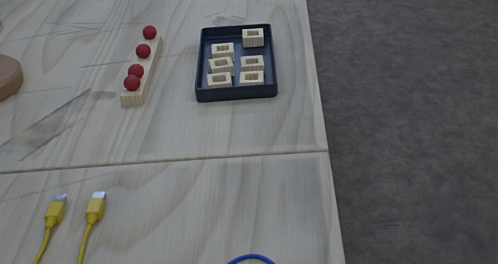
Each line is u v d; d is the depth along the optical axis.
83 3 1.267
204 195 0.761
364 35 2.871
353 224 1.836
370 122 2.275
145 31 1.075
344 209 1.890
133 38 1.127
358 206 1.900
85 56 1.074
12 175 0.807
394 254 1.736
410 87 2.474
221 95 0.933
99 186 0.782
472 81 2.502
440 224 1.829
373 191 1.956
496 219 1.843
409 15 3.042
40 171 0.812
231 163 0.812
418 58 2.673
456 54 2.695
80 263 0.672
